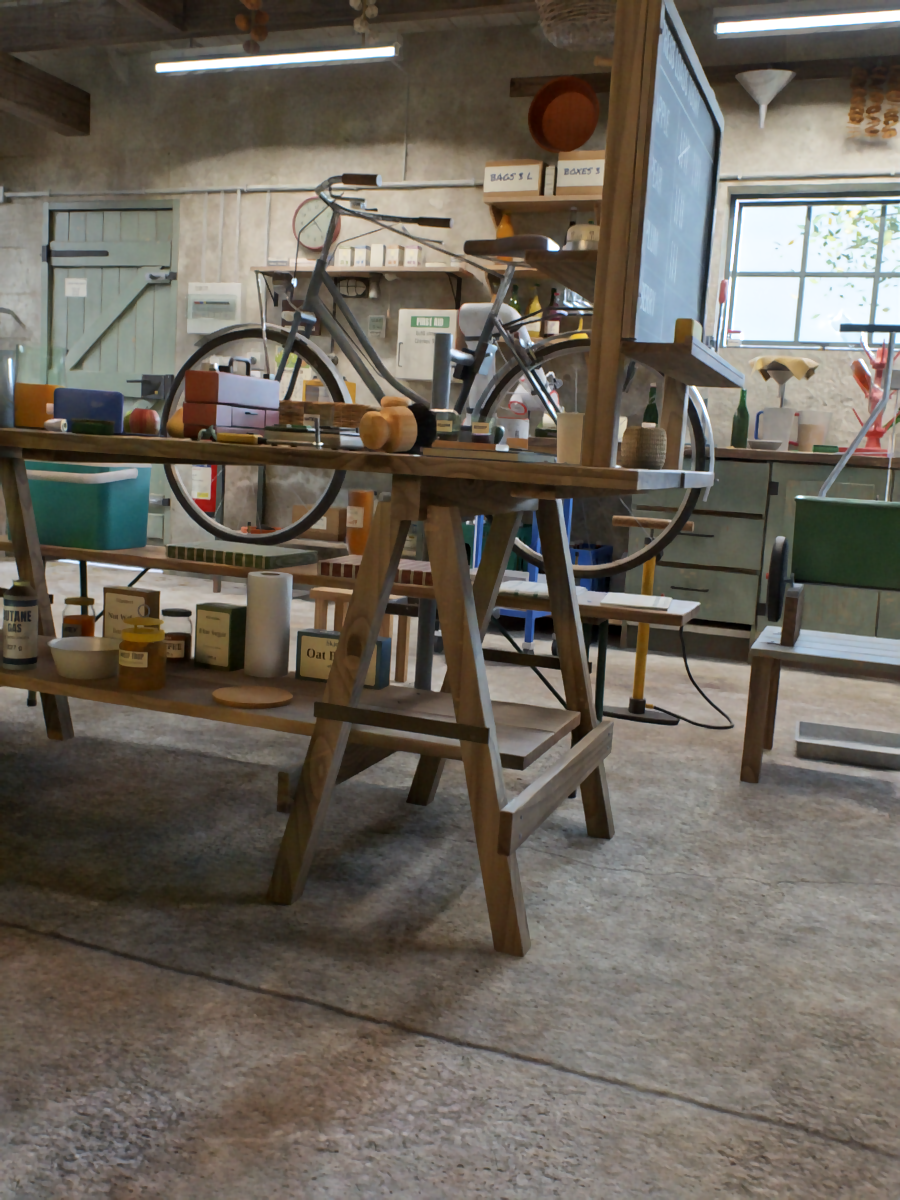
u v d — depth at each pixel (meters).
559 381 4.595
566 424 2.006
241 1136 1.255
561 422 2.017
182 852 2.097
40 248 6.284
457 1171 1.218
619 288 1.598
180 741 2.853
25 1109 1.280
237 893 1.924
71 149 6.147
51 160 6.200
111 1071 1.367
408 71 5.423
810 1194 1.216
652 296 1.717
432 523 1.727
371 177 3.032
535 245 3.107
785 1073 1.457
